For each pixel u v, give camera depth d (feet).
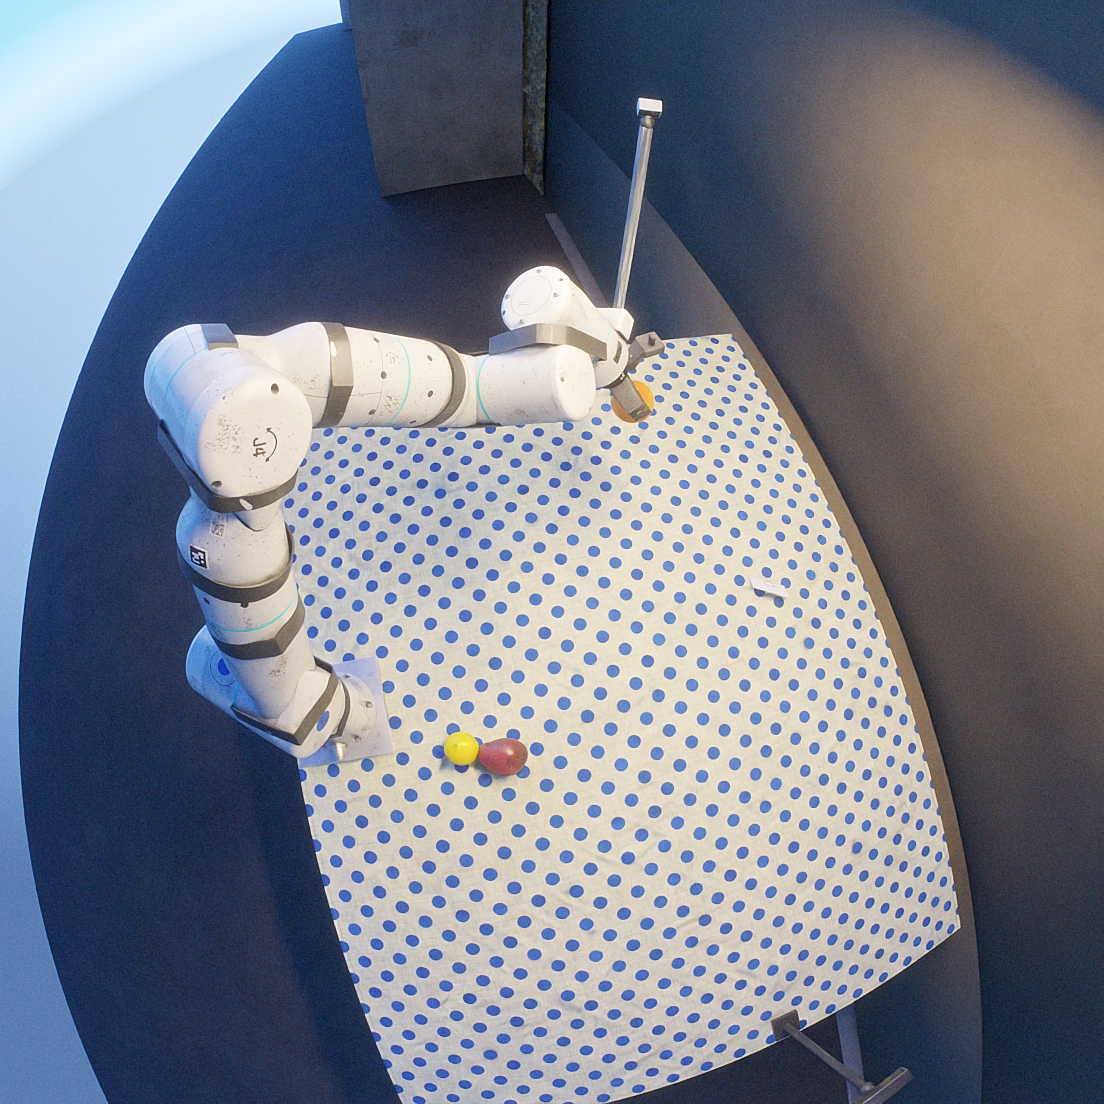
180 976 3.882
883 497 3.435
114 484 6.851
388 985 2.364
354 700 2.886
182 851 4.678
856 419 3.537
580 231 8.670
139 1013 3.440
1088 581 1.712
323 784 2.921
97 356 8.255
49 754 4.919
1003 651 2.409
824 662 3.315
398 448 3.973
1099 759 1.559
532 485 3.852
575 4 5.179
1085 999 1.020
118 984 3.584
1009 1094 1.165
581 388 2.030
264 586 1.356
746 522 3.765
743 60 2.988
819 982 2.322
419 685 3.225
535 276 1.955
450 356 1.834
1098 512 1.600
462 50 7.293
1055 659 1.971
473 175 10.311
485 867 2.753
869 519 3.653
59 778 4.797
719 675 3.284
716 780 2.993
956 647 2.855
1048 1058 1.033
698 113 3.989
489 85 8.218
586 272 8.814
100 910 4.066
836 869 2.689
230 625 1.397
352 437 4.017
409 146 9.162
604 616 3.447
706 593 3.525
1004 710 2.396
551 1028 2.273
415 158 9.491
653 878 2.730
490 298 8.489
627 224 3.164
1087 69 0.636
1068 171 1.098
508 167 10.319
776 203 3.555
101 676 5.527
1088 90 0.708
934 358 2.580
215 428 0.976
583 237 8.614
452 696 3.203
